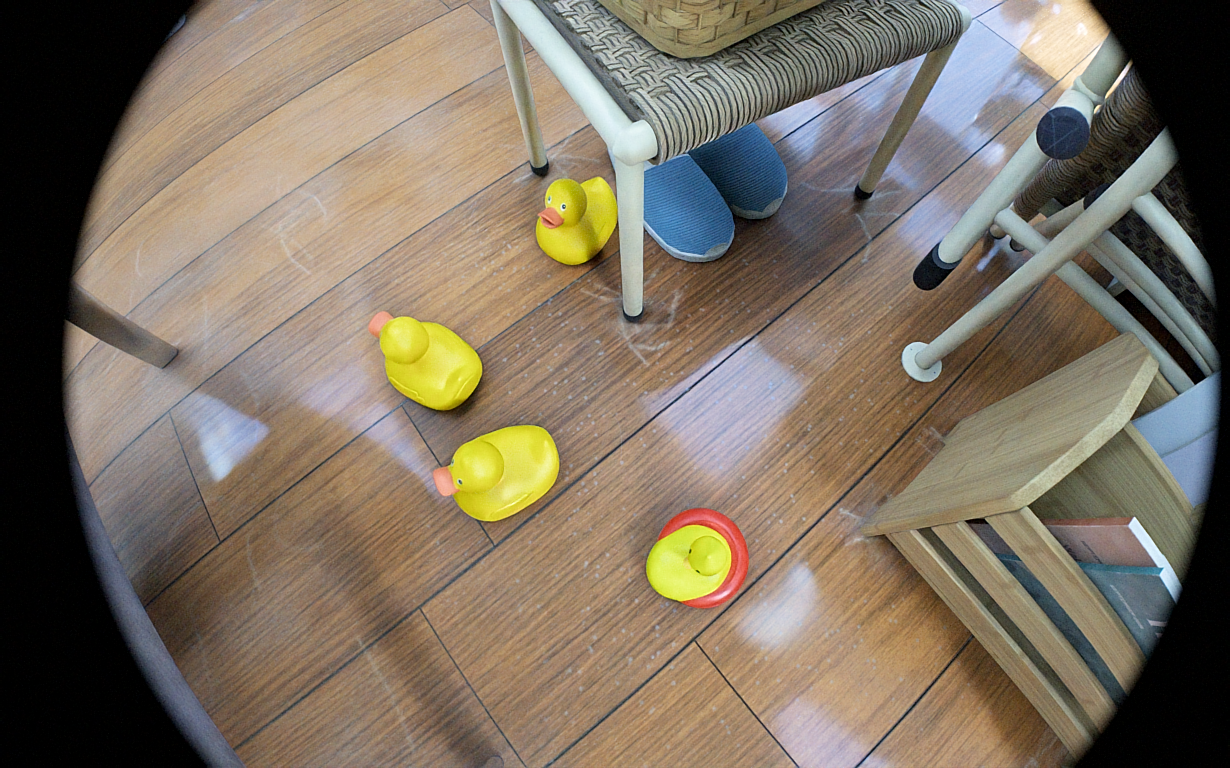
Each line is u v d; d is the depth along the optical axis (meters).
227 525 0.530
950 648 0.490
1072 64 0.826
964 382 0.594
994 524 0.332
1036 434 0.348
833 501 0.545
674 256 0.649
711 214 0.621
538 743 0.462
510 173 0.702
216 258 0.657
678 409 0.581
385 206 0.684
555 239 0.610
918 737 0.460
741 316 0.624
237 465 0.554
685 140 0.369
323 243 0.663
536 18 0.410
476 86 0.767
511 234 0.666
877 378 0.596
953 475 0.431
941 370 0.599
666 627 0.501
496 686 0.480
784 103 0.391
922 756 0.453
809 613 0.505
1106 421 0.272
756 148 0.649
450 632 0.497
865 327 0.619
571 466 0.558
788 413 0.580
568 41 0.441
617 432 0.571
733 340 0.612
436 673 0.483
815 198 0.688
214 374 0.595
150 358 0.571
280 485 0.547
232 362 0.601
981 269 0.651
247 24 0.859
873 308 0.629
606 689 0.480
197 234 0.673
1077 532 0.281
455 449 0.564
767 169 0.645
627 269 0.510
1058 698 0.386
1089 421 0.288
